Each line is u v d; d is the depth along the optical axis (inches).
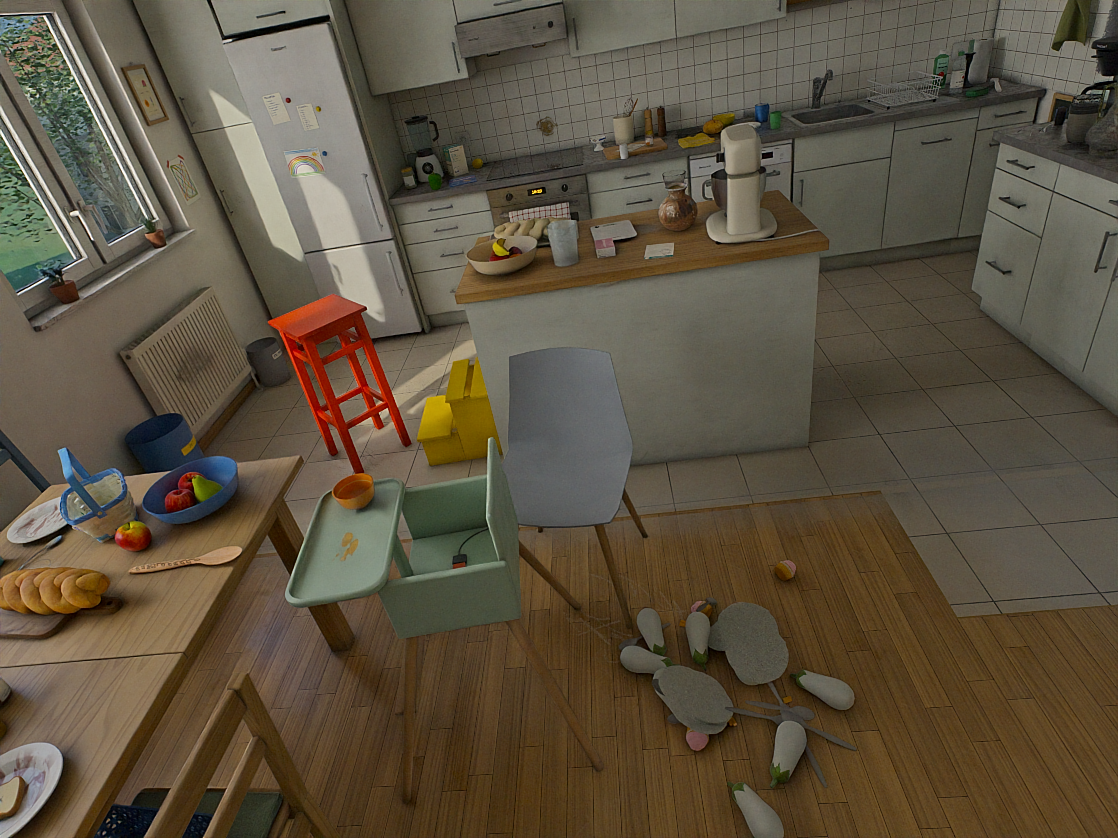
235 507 69.94
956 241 159.29
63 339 109.58
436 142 169.42
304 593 58.54
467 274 100.47
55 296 113.66
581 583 91.48
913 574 83.31
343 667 86.25
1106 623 73.37
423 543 72.13
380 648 87.86
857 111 154.43
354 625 92.08
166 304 135.76
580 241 104.56
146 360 122.71
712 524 96.80
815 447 107.61
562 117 165.08
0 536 72.96
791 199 153.37
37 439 102.54
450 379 119.13
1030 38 139.88
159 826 36.91
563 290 94.29
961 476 96.40
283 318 115.17
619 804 65.99
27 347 102.75
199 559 62.81
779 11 139.67
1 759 46.96
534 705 76.87
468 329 171.87
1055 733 64.64
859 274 159.70
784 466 104.95
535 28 138.29
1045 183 107.57
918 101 143.54
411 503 70.36
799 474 102.76
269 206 157.68
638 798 66.16
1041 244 110.42
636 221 108.33
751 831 60.56
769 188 150.95
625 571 91.96
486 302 95.74
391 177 159.07
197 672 89.75
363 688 82.94
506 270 94.40
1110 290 96.33
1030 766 62.55
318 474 126.00
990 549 84.53
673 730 71.48
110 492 72.22
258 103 142.32
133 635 56.36
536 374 85.68
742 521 96.27
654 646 78.63
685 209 97.18
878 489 97.05
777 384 101.76
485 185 151.68
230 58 137.64
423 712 78.59
